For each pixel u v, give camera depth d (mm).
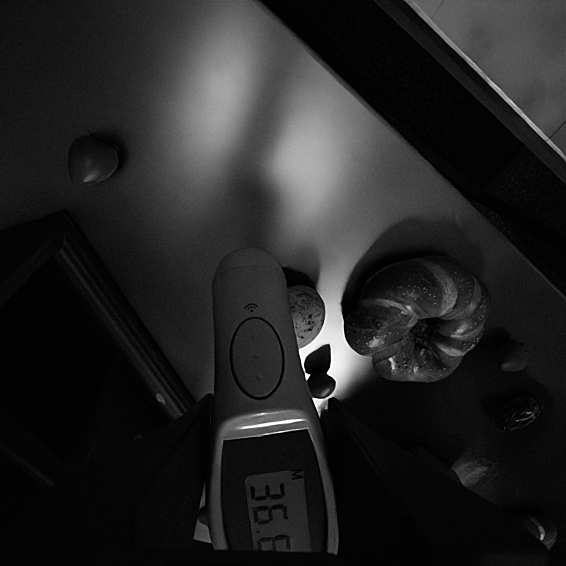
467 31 175
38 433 208
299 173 215
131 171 206
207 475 109
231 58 181
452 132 927
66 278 217
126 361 256
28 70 176
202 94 188
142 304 256
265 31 176
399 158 215
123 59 177
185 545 98
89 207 215
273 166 211
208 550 55
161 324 266
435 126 915
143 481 73
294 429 106
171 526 86
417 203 231
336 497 112
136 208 218
